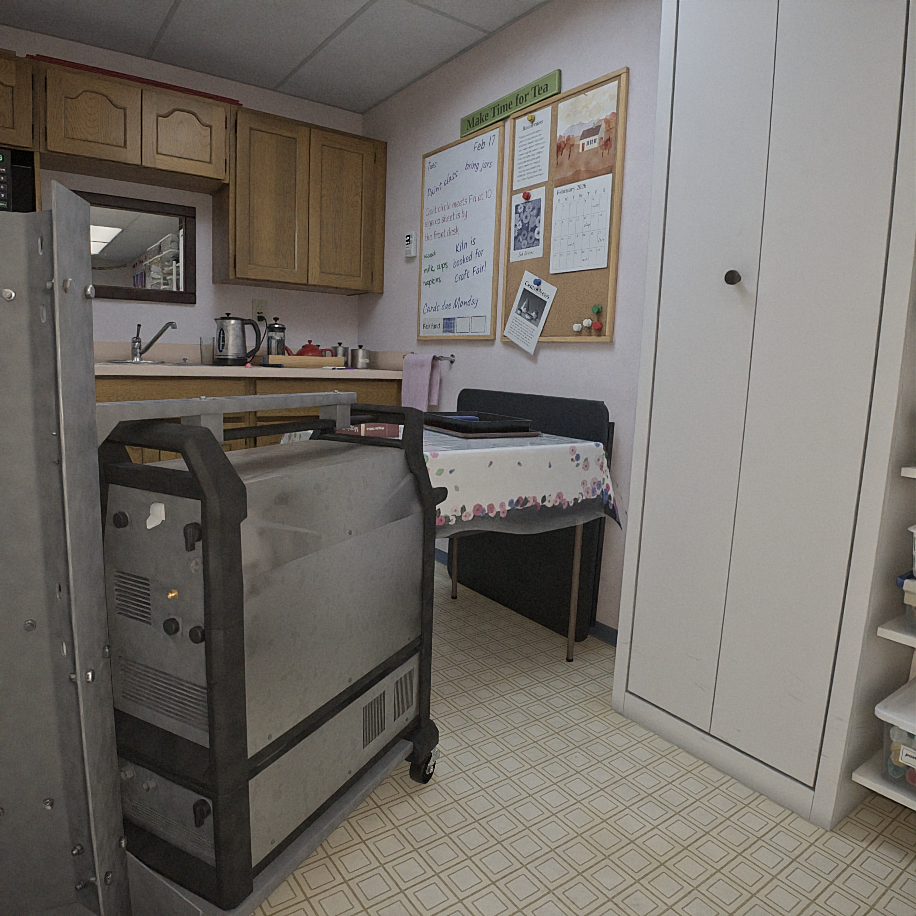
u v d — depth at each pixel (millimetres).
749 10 1383
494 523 1791
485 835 1319
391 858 1245
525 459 1838
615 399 2205
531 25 2419
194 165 2787
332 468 1128
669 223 1596
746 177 1422
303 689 1067
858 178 1232
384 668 1303
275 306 3416
